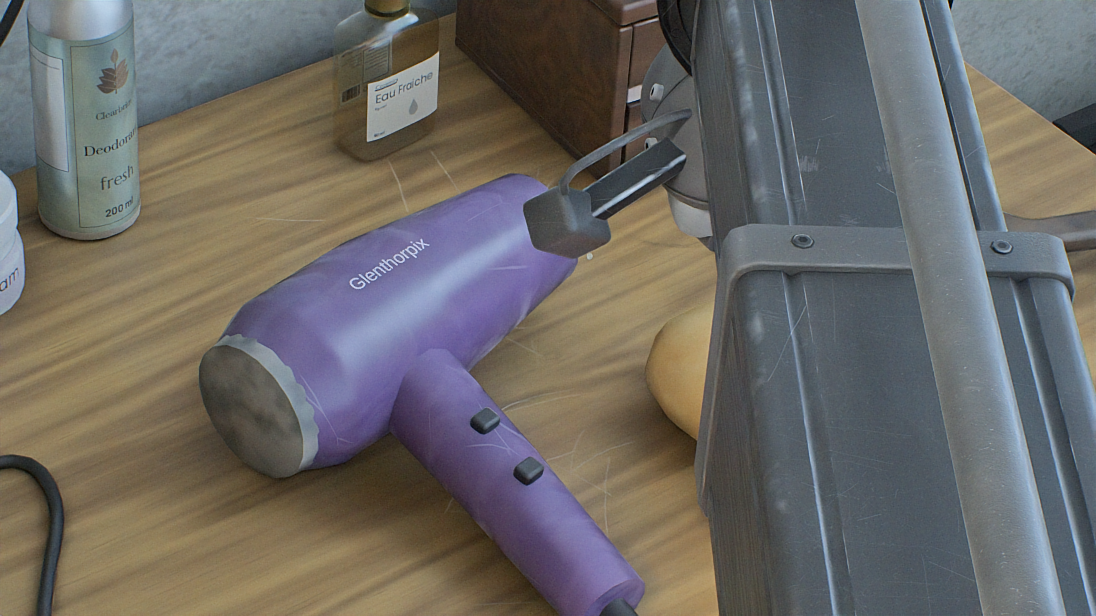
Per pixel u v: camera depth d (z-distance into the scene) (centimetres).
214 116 138.5
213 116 138.5
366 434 116.0
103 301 127.1
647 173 94.7
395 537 116.5
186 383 123.1
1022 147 140.6
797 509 56.8
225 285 128.5
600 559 111.5
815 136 68.2
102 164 127.7
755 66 70.3
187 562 114.6
